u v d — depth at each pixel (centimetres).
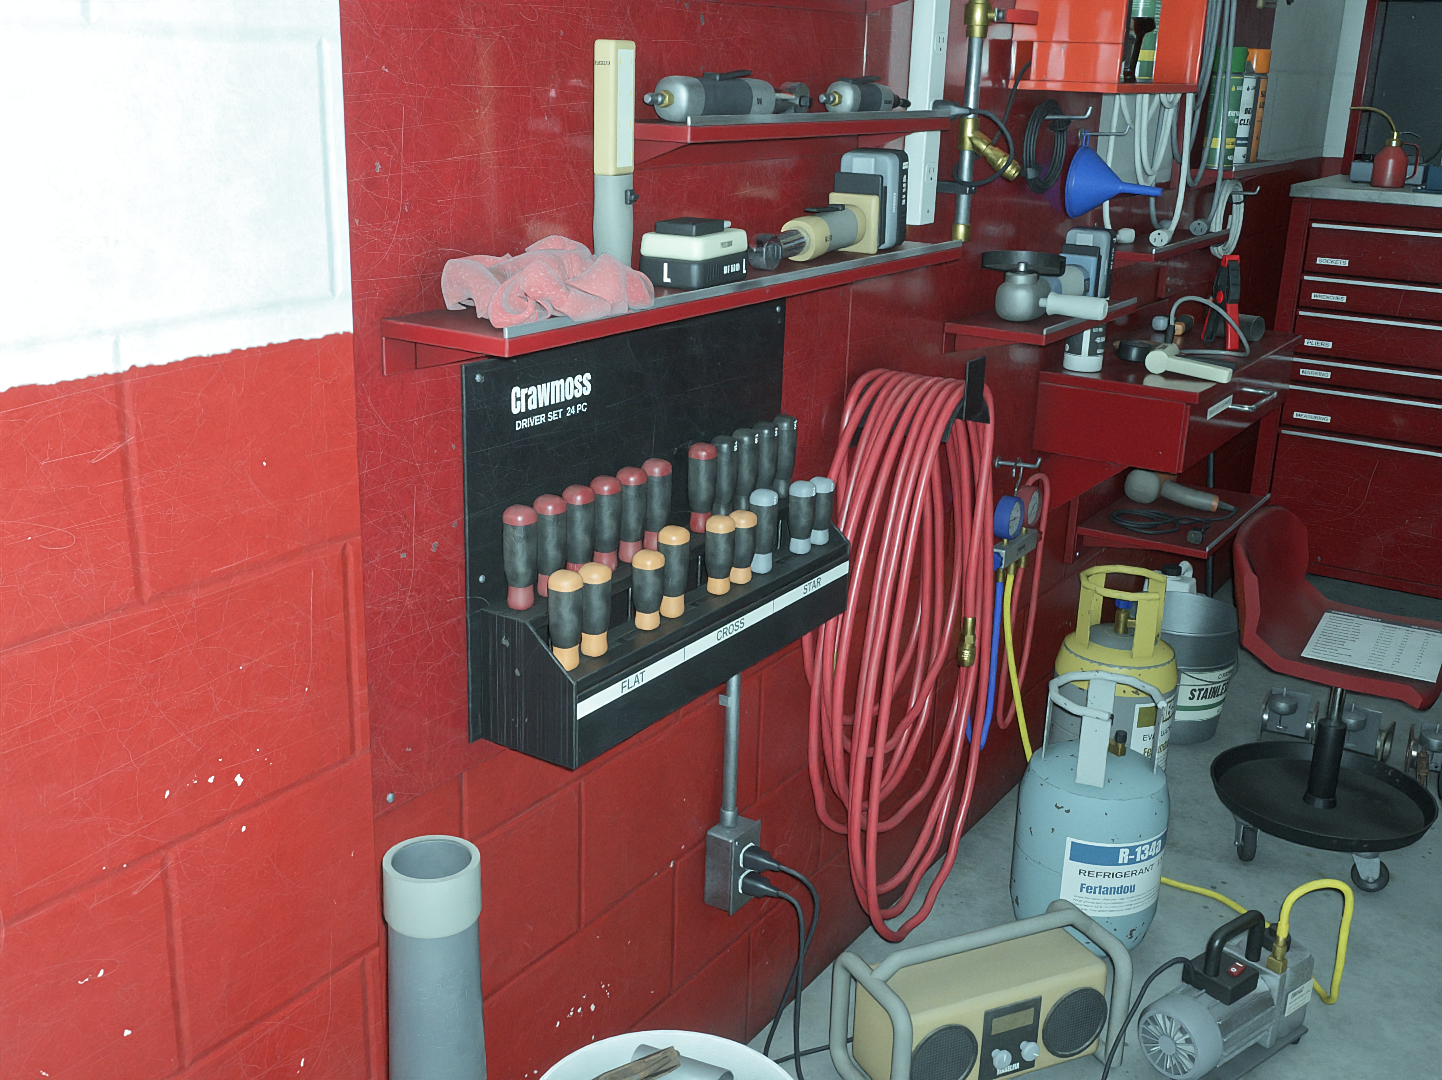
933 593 252.0
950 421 200.7
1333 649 267.4
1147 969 246.8
